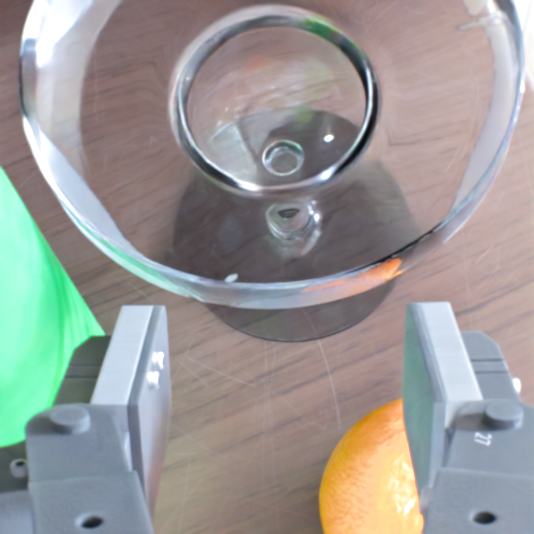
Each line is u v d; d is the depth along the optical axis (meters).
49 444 0.134
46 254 0.248
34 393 0.253
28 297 0.229
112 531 0.108
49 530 0.108
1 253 0.208
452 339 0.163
